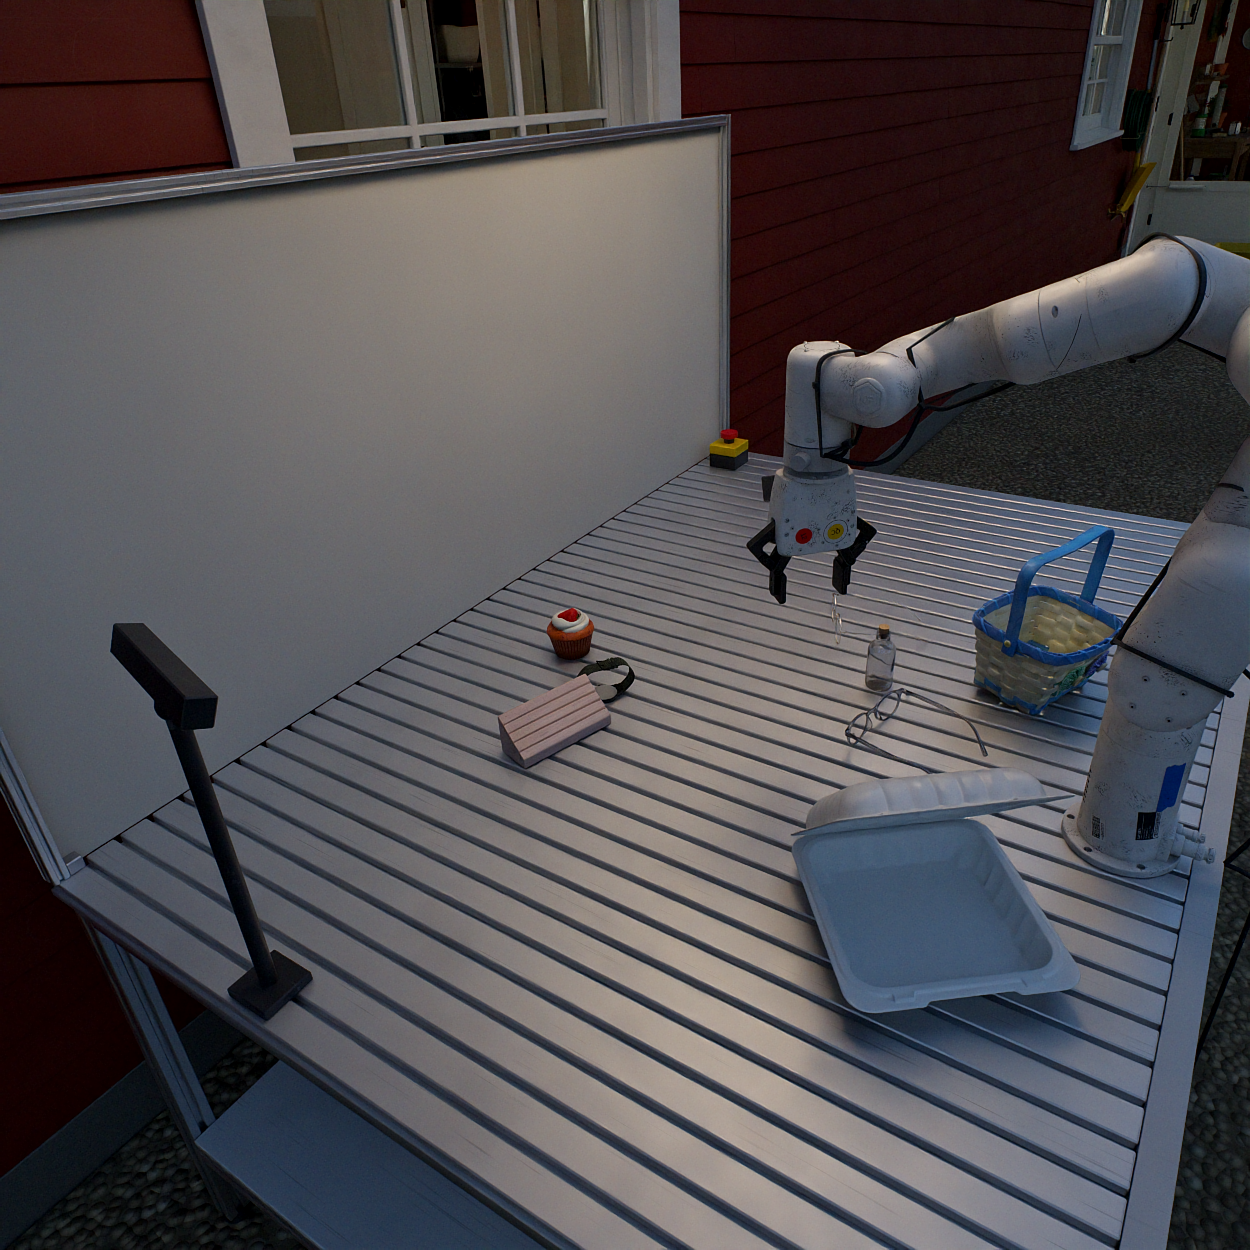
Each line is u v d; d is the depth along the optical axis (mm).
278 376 1227
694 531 1907
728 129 1977
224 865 875
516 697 1422
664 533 1906
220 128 1318
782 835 1131
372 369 1355
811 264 2968
